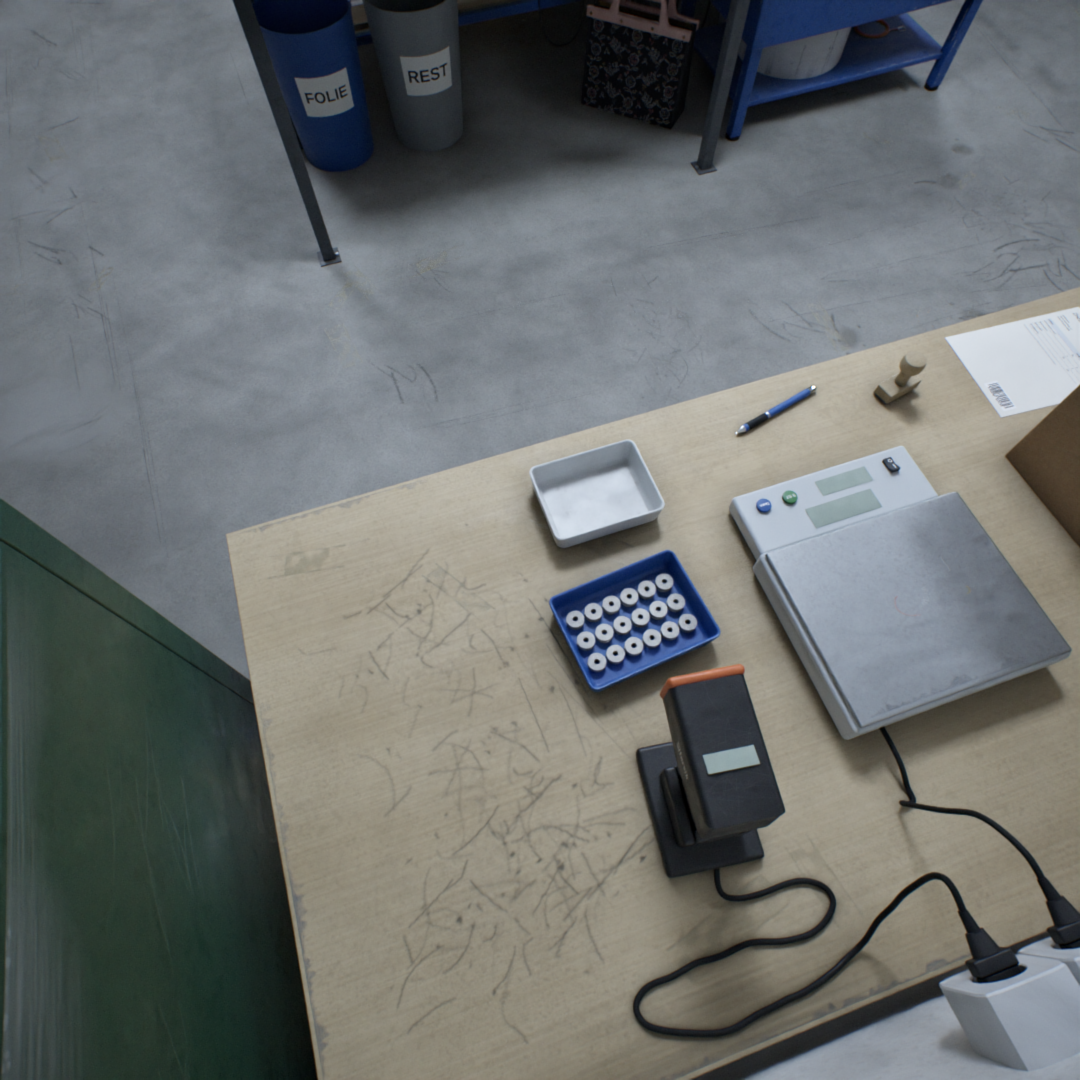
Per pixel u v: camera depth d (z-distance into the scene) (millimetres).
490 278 2237
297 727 758
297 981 802
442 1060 624
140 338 2145
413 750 746
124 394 2048
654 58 2401
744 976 649
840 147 2503
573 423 1979
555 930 668
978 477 887
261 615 817
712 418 934
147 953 532
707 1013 637
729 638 797
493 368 2072
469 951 661
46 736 494
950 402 941
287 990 767
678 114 2576
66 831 483
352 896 684
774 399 947
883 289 2194
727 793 564
